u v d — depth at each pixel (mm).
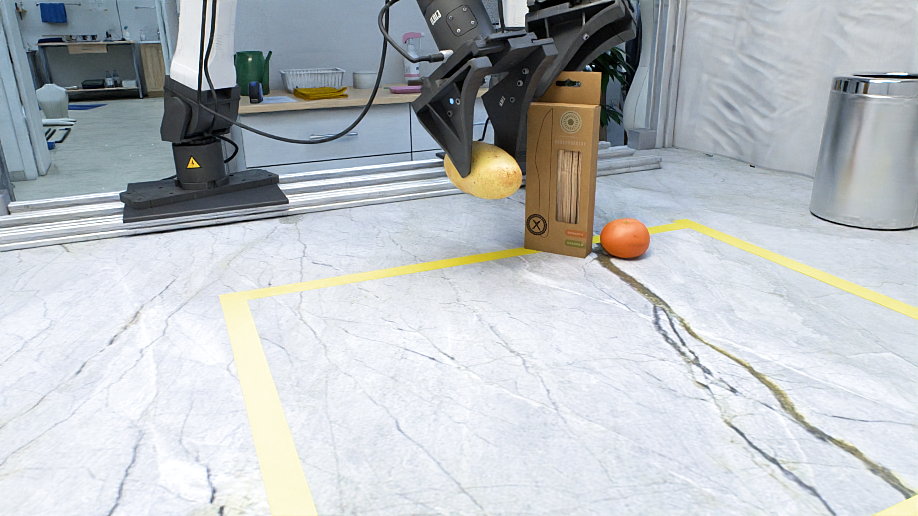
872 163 762
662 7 1200
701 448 398
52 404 453
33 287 651
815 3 979
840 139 785
